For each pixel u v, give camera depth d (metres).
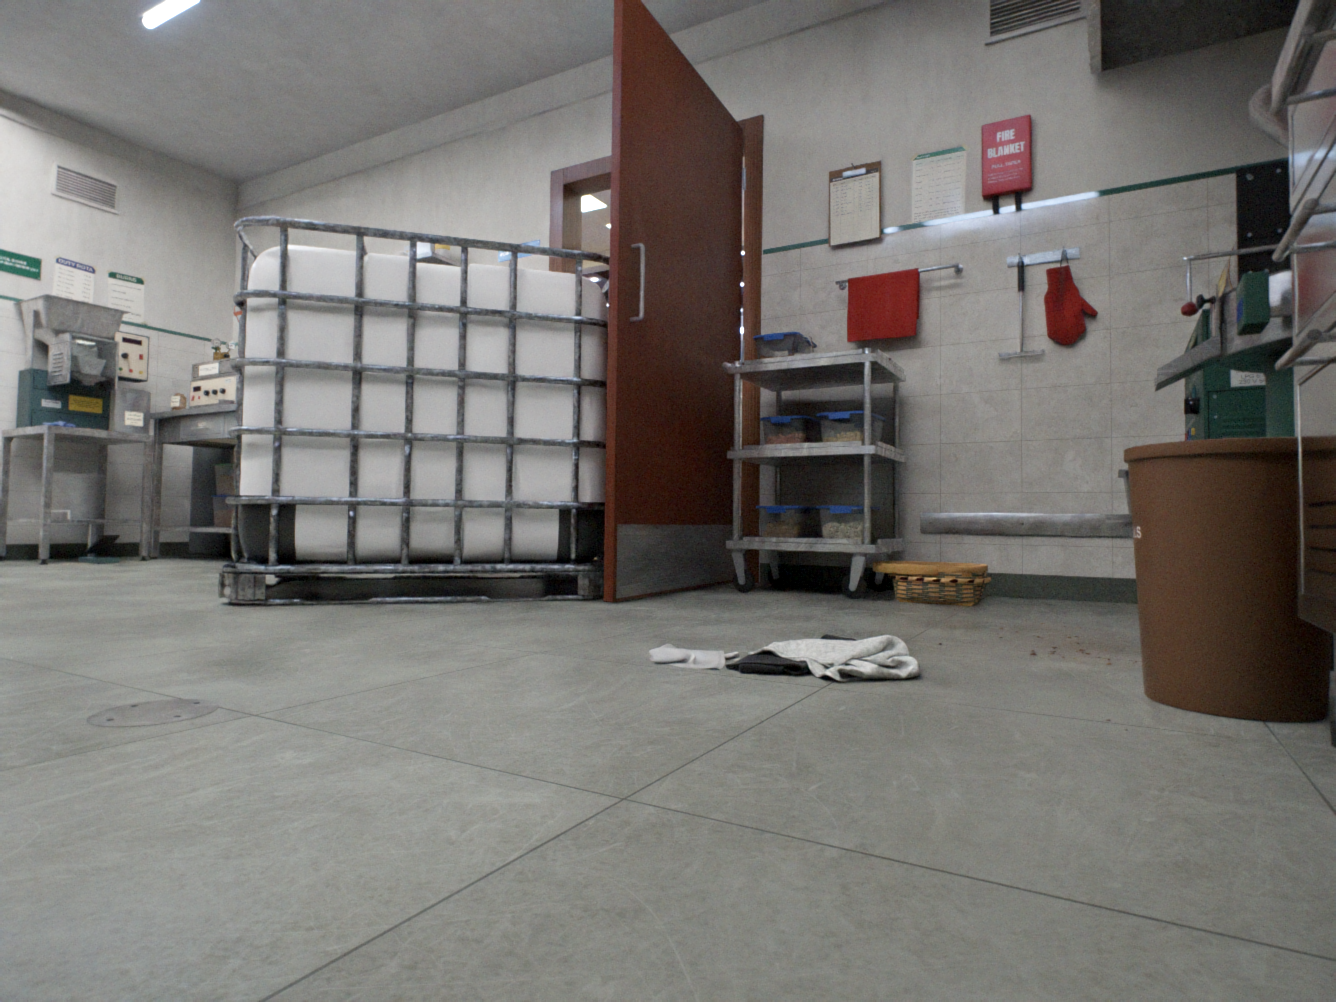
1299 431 0.975
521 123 4.299
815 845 0.647
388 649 1.583
